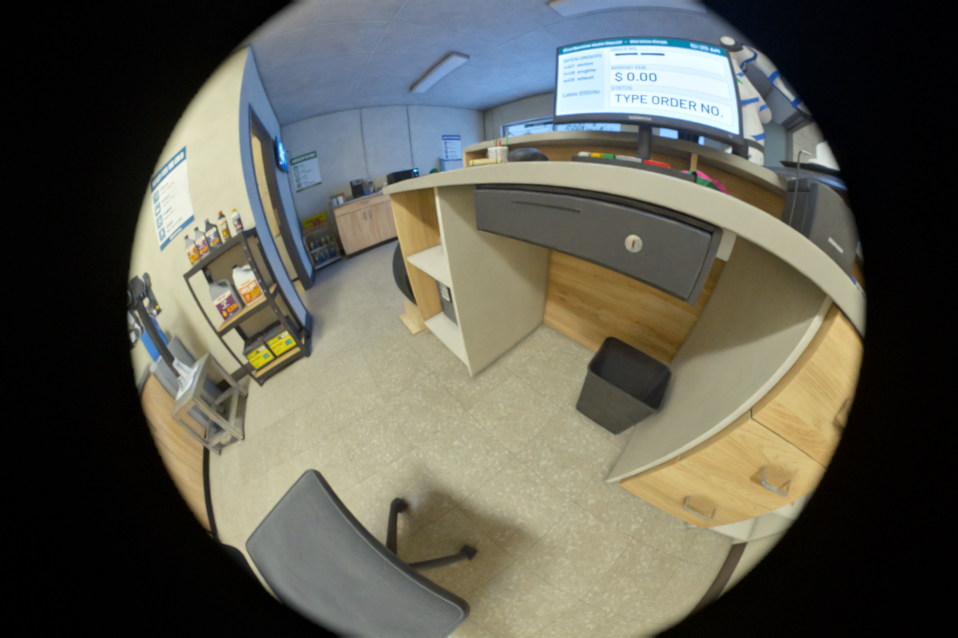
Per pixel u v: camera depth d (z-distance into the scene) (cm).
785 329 9.5
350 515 19.7
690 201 12.9
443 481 58.5
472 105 296.0
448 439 73.7
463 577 26.5
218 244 42.4
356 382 95.5
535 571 28.1
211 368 52.8
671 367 67.5
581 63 25.7
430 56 109.1
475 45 99.6
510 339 110.3
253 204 64.5
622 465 50.0
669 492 27.7
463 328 80.3
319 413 75.7
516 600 18.1
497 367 105.4
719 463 16.2
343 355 111.7
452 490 55.7
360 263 247.0
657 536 27.1
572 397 87.4
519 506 50.3
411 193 83.2
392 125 244.4
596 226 22.5
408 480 57.3
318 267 246.2
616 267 23.0
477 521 45.8
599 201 20.9
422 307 116.6
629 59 17.8
